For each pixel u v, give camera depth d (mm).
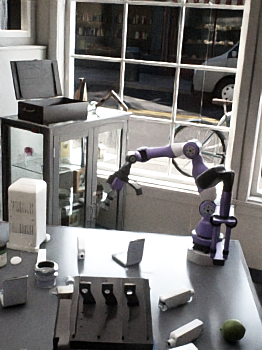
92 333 1050
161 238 2089
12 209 1872
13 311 1506
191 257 1891
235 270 1851
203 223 1853
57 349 986
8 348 1337
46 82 3116
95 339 1037
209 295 1666
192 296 1654
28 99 3005
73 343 1033
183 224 3645
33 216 1859
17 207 1865
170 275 1784
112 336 1047
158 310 1560
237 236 3516
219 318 1538
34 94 3043
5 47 3194
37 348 1345
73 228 2134
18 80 2947
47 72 3123
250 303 1633
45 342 1372
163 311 1556
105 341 1035
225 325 1415
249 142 3297
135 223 3789
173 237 2107
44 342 1371
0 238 1994
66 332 1000
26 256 1858
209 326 1493
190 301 1623
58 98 3176
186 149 1819
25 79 2991
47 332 1416
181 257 1928
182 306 1591
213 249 1728
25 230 1959
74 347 1040
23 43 3548
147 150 1897
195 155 1815
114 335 1049
